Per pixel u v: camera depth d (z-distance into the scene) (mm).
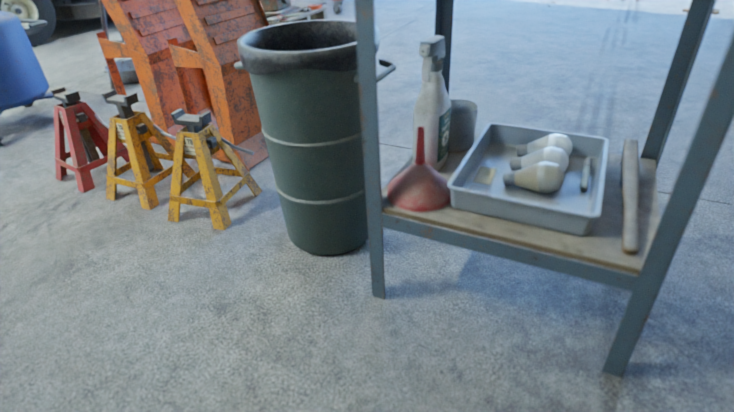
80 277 1072
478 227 760
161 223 1247
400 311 927
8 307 999
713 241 1059
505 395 756
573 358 810
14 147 1747
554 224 730
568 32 2791
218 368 833
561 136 893
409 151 1537
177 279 1047
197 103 1736
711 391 742
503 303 930
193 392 793
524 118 1719
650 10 3194
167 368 839
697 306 896
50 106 2134
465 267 1029
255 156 1512
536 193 832
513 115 1749
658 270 640
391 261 1060
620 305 909
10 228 1267
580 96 1879
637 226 707
